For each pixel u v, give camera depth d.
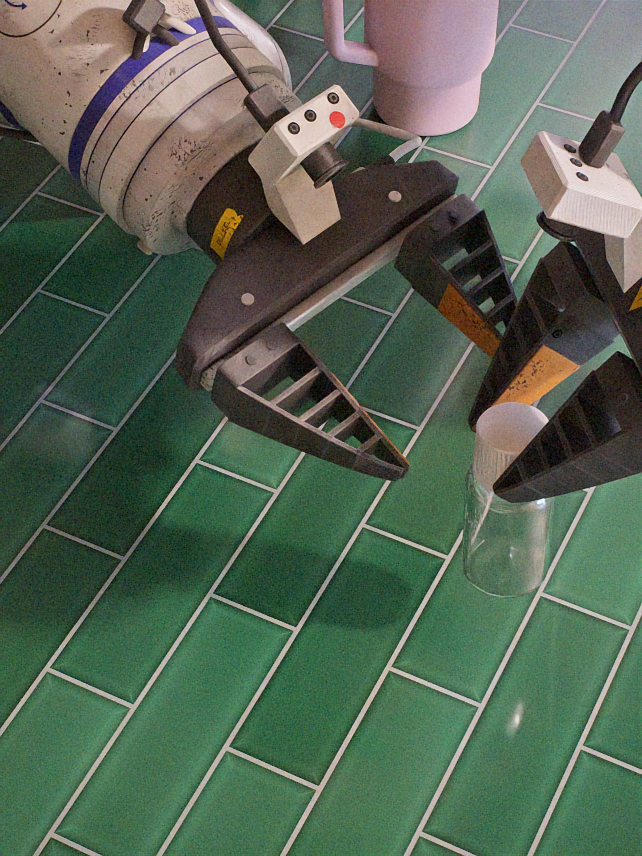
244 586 0.800
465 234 0.760
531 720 0.751
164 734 0.747
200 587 0.800
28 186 0.994
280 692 0.761
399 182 0.746
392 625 0.786
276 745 0.743
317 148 0.677
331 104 0.672
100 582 0.802
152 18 0.707
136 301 0.929
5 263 0.949
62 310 0.924
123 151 0.717
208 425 0.868
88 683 0.764
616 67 1.071
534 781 0.731
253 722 0.751
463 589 0.799
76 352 0.903
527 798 0.726
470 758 0.739
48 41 0.727
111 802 0.724
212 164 0.722
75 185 0.994
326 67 1.070
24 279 0.941
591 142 0.611
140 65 0.715
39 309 0.925
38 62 0.731
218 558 0.811
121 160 0.719
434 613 0.790
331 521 0.827
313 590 0.799
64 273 0.944
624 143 1.020
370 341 0.909
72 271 0.945
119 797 0.726
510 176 1.000
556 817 0.720
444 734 0.747
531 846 0.711
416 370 0.894
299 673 0.768
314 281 0.718
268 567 0.808
